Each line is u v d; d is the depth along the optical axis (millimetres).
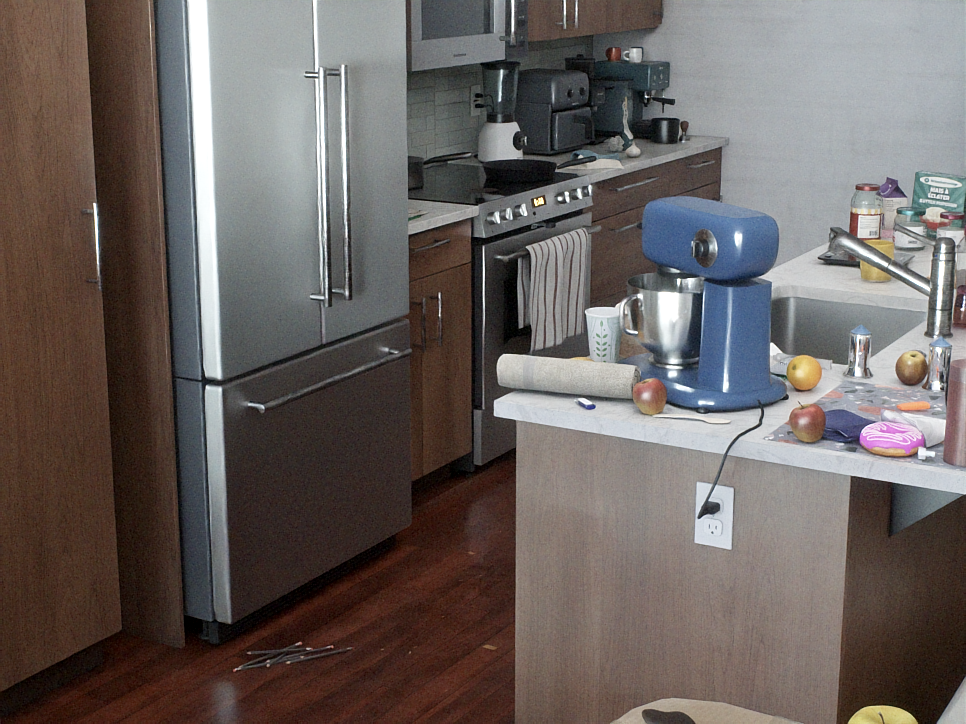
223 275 3915
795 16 6657
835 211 6749
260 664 4072
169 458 4054
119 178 3938
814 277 4129
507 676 4022
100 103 3917
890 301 3927
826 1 6579
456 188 5523
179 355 4007
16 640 3727
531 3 5968
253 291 4022
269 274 4069
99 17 3860
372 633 4267
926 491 2954
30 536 3723
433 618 4360
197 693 3933
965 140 6421
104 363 3859
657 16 6899
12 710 3843
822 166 6735
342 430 4433
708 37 6863
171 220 3926
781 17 6687
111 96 3895
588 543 3051
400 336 4622
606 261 6109
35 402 3683
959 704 2925
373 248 4449
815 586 2836
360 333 4483
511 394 3091
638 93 6879
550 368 3058
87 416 3833
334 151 4238
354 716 3817
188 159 3859
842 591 2813
